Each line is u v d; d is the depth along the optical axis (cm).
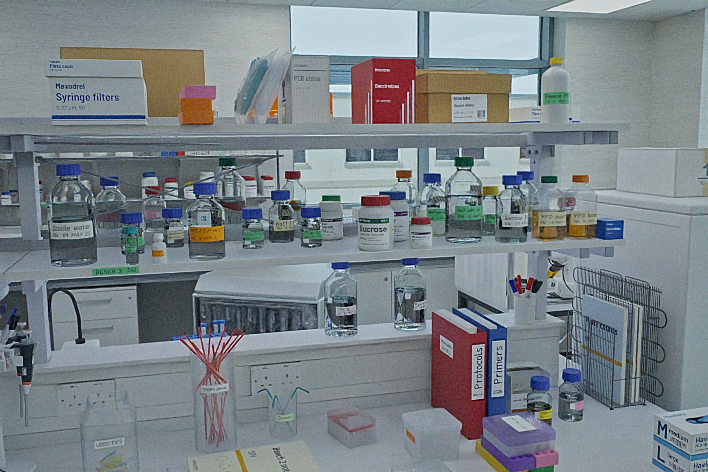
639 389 211.9
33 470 170.7
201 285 381.6
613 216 237.5
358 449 181.6
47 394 183.9
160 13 482.7
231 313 377.0
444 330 198.5
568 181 586.6
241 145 193.3
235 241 192.7
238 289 374.4
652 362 216.3
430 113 176.6
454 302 494.8
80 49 186.2
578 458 175.1
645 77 594.2
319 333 210.3
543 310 223.9
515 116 199.7
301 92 171.6
